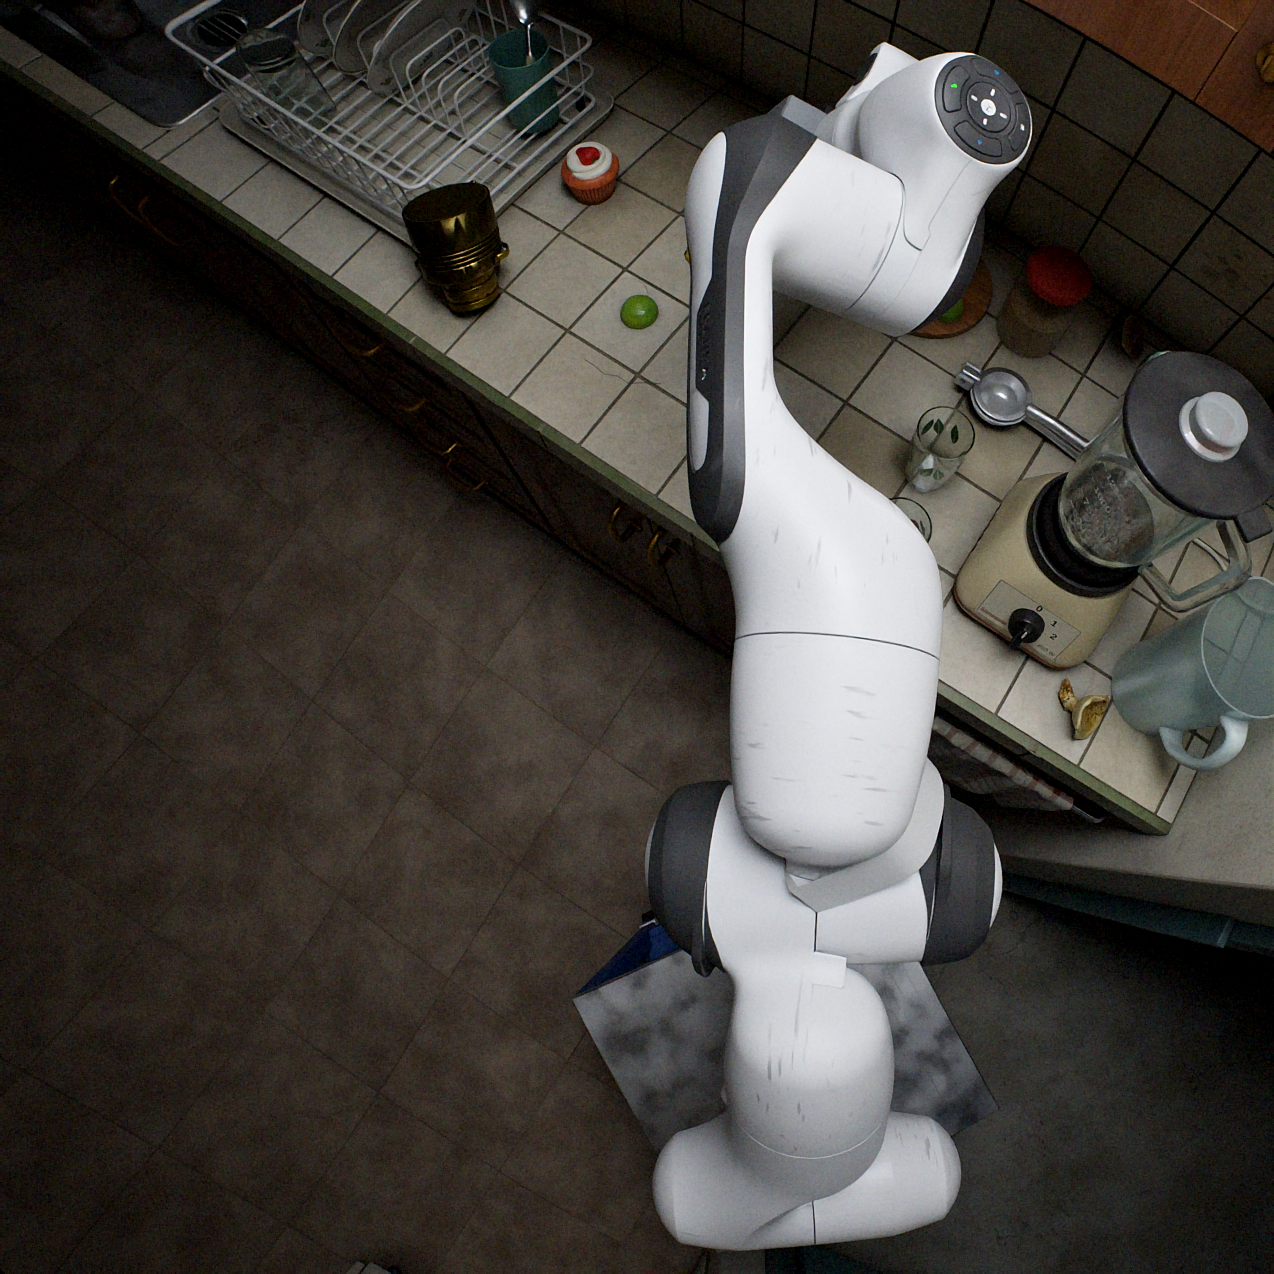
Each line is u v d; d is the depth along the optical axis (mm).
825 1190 459
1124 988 1702
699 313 410
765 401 393
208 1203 1215
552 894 1516
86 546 1452
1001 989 1651
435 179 889
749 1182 473
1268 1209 1618
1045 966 1682
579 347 878
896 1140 563
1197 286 947
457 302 824
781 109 548
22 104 1010
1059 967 1687
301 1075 1301
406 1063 1354
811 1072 391
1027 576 791
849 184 425
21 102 1002
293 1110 1281
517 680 1609
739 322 393
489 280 829
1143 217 900
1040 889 1412
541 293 885
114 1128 1214
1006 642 893
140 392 1557
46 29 832
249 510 1554
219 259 1198
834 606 381
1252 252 855
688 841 435
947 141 410
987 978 1652
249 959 1333
